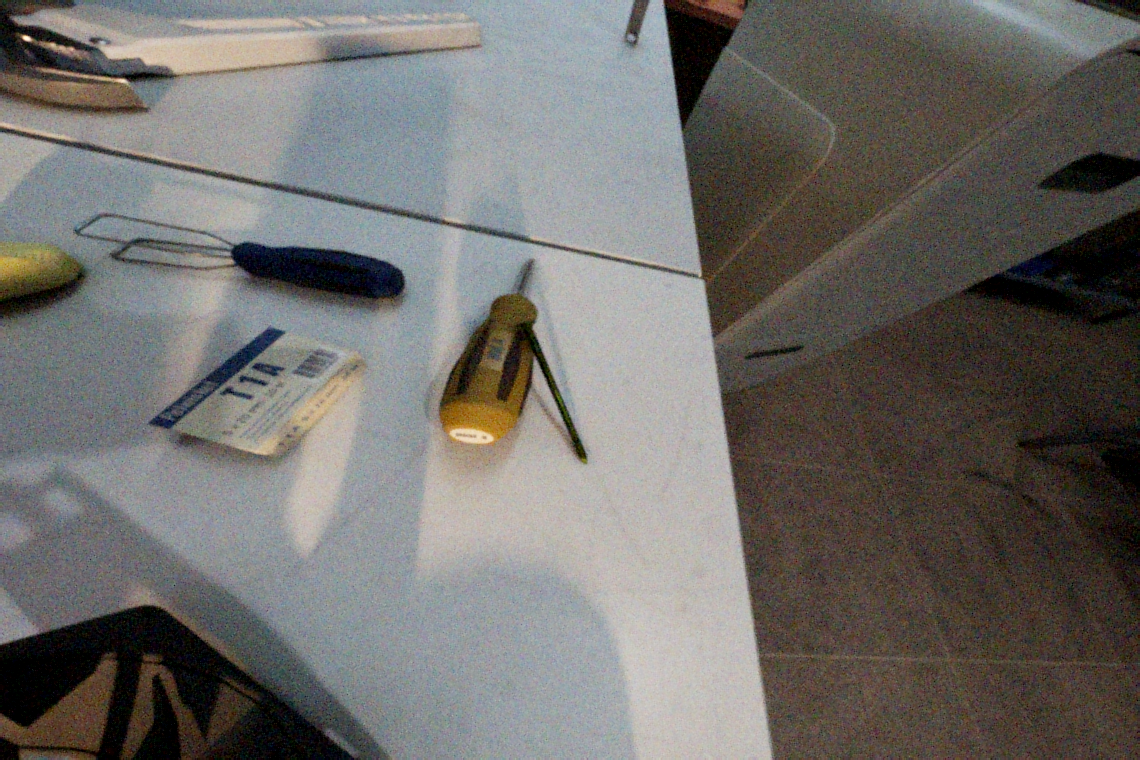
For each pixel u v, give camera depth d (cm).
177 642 8.2
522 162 25.6
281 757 7.7
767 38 36.0
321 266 14.0
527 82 33.8
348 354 12.9
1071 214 41.1
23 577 9.0
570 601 11.4
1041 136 26.2
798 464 101.5
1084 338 185.7
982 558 97.6
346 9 34.0
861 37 29.1
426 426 13.5
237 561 10.1
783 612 78.5
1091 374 166.5
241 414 11.0
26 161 16.1
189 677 7.9
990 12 23.5
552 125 29.9
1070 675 84.9
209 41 22.1
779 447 103.3
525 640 10.6
